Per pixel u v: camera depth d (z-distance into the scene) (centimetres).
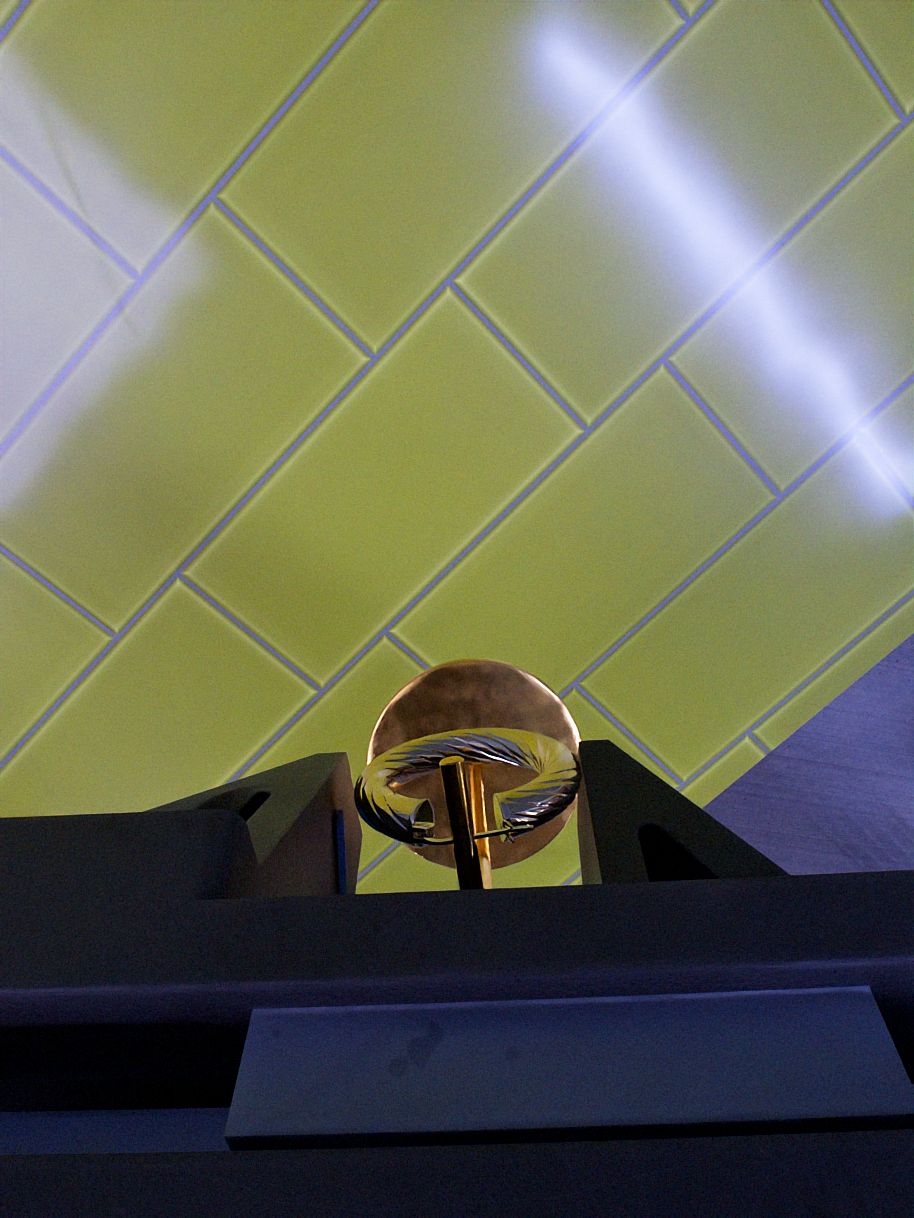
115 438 29.7
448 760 9.1
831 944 5.3
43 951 5.7
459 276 28.6
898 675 138.3
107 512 30.6
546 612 33.4
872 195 28.7
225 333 28.7
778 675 35.3
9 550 30.8
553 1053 5.1
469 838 9.1
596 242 28.6
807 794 145.6
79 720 33.6
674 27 26.4
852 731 141.6
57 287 27.8
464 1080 5.0
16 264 27.4
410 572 32.4
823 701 35.9
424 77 26.4
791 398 31.1
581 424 30.8
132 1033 6.2
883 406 31.4
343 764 11.0
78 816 6.8
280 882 7.7
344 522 31.5
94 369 28.8
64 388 28.9
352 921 5.7
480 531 32.0
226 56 25.8
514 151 27.4
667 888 5.8
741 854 9.2
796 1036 5.1
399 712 18.7
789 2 26.4
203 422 29.7
